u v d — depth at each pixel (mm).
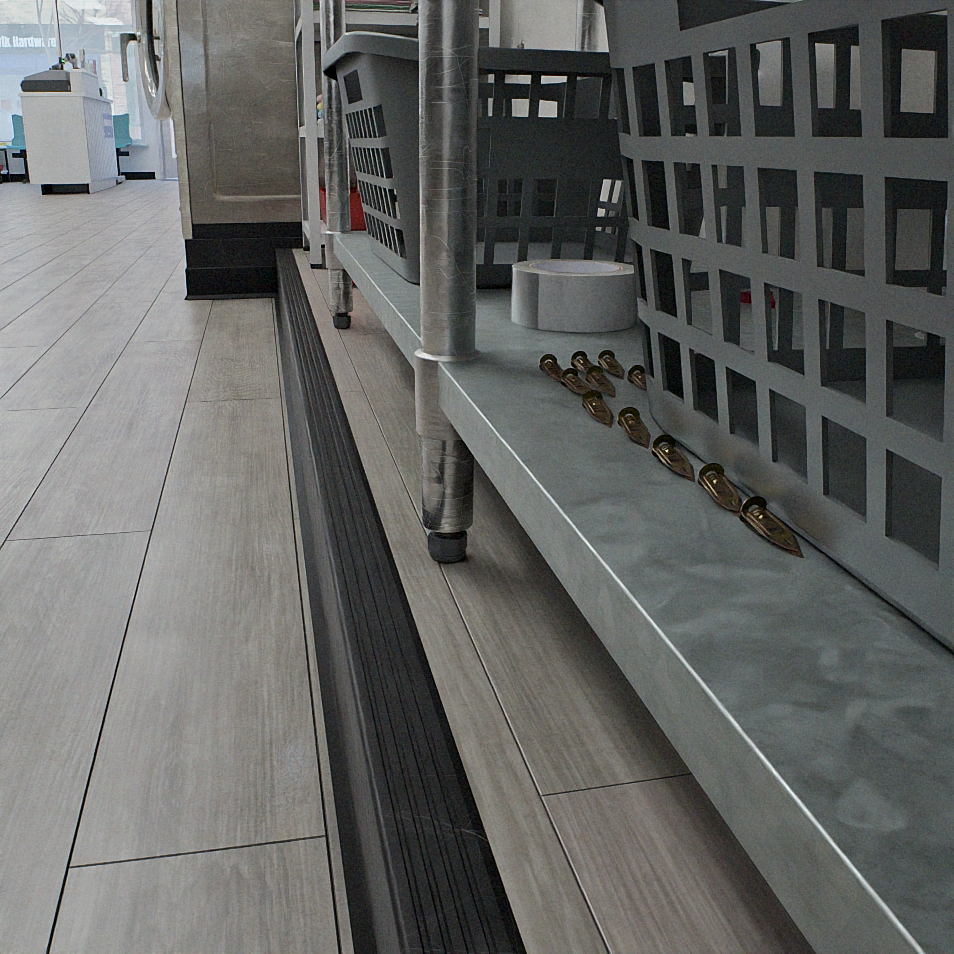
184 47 2639
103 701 814
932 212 604
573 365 658
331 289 1633
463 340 679
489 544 781
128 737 765
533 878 424
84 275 3382
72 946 560
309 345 1520
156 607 981
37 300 2851
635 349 723
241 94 2715
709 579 343
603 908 407
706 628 308
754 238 358
